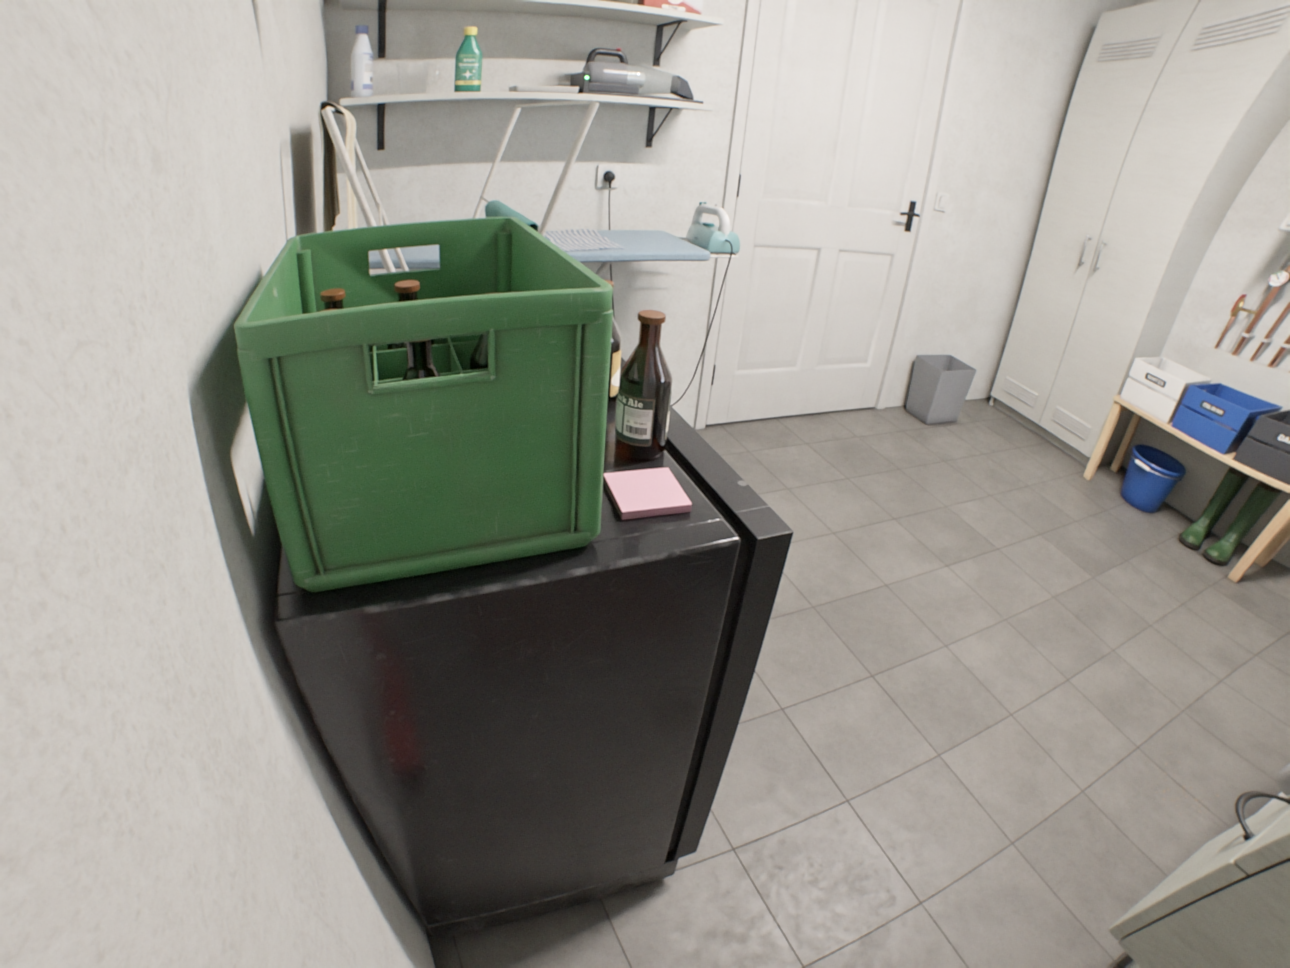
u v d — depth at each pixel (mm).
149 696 241
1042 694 1587
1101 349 2657
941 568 2074
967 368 3040
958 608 1900
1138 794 1280
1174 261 2264
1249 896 703
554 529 584
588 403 520
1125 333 2514
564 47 1743
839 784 1348
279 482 445
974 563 2110
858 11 1984
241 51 522
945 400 3020
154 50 316
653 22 1746
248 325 377
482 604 557
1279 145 2074
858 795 1322
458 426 491
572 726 707
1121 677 1637
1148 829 1198
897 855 1184
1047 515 2433
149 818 211
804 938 1027
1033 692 1594
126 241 268
